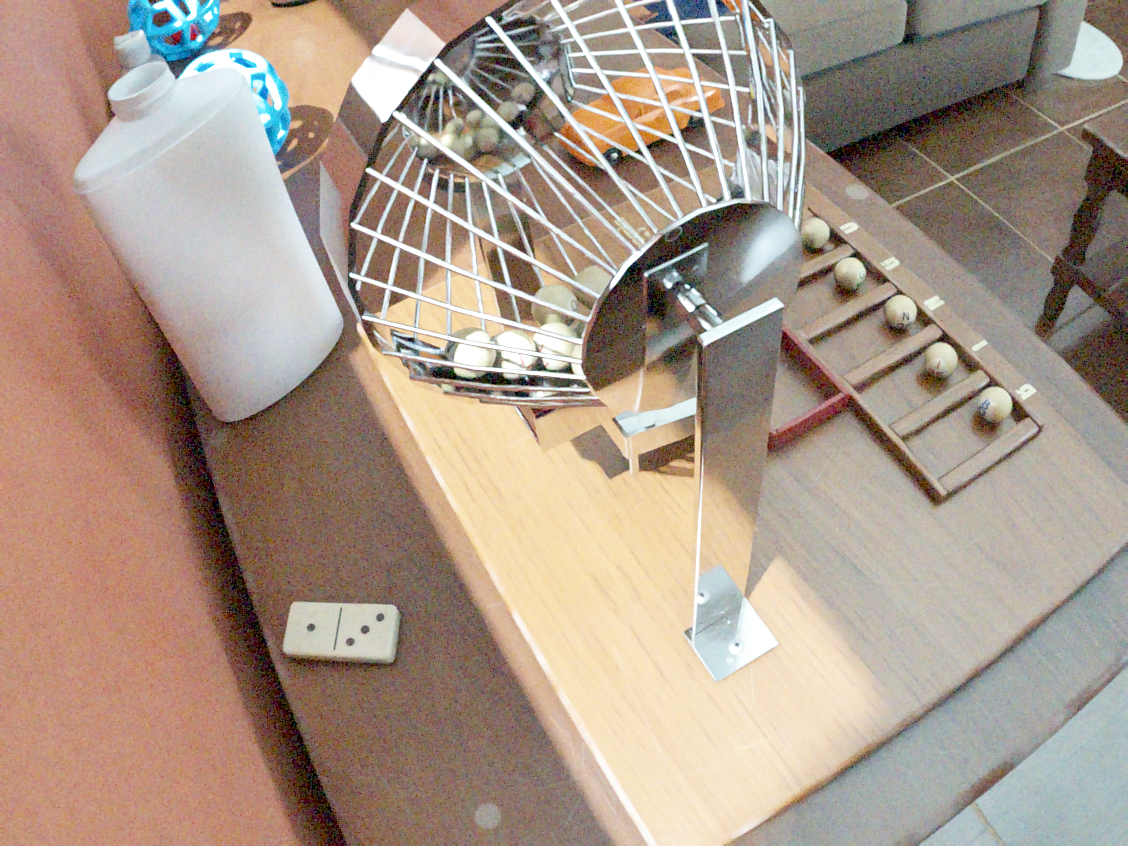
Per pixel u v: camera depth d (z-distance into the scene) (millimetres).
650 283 187
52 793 153
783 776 277
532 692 323
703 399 197
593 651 314
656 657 310
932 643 299
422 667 333
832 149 1620
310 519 380
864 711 287
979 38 1579
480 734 314
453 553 363
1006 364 370
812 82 1459
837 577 320
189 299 352
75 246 396
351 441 404
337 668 336
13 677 163
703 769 283
